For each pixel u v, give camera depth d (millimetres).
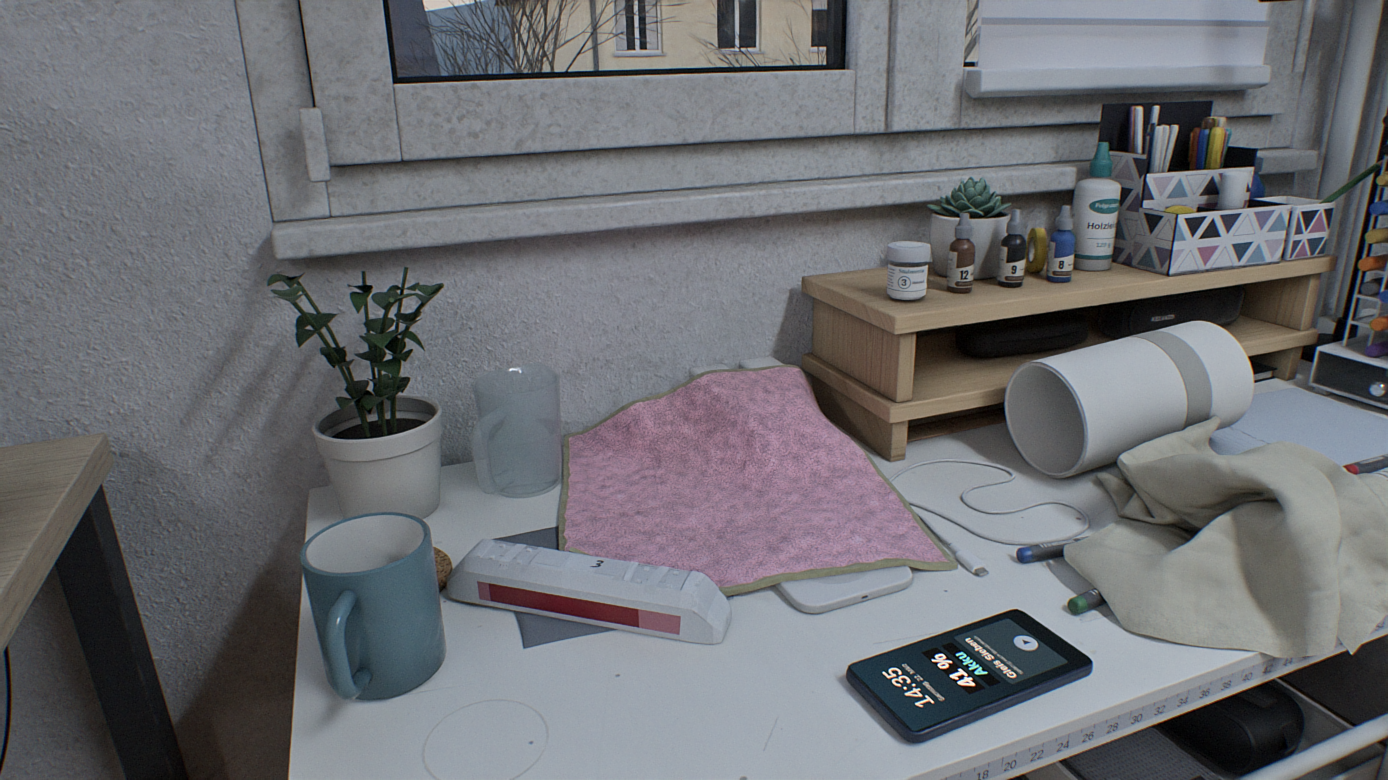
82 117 691
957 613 620
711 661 577
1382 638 1398
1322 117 1188
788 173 932
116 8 676
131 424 775
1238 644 568
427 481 764
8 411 736
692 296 933
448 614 636
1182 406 785
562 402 917
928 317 804
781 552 677
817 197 904
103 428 768
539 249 858
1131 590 602
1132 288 885
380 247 767
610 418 898
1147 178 923
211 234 751
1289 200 1017
